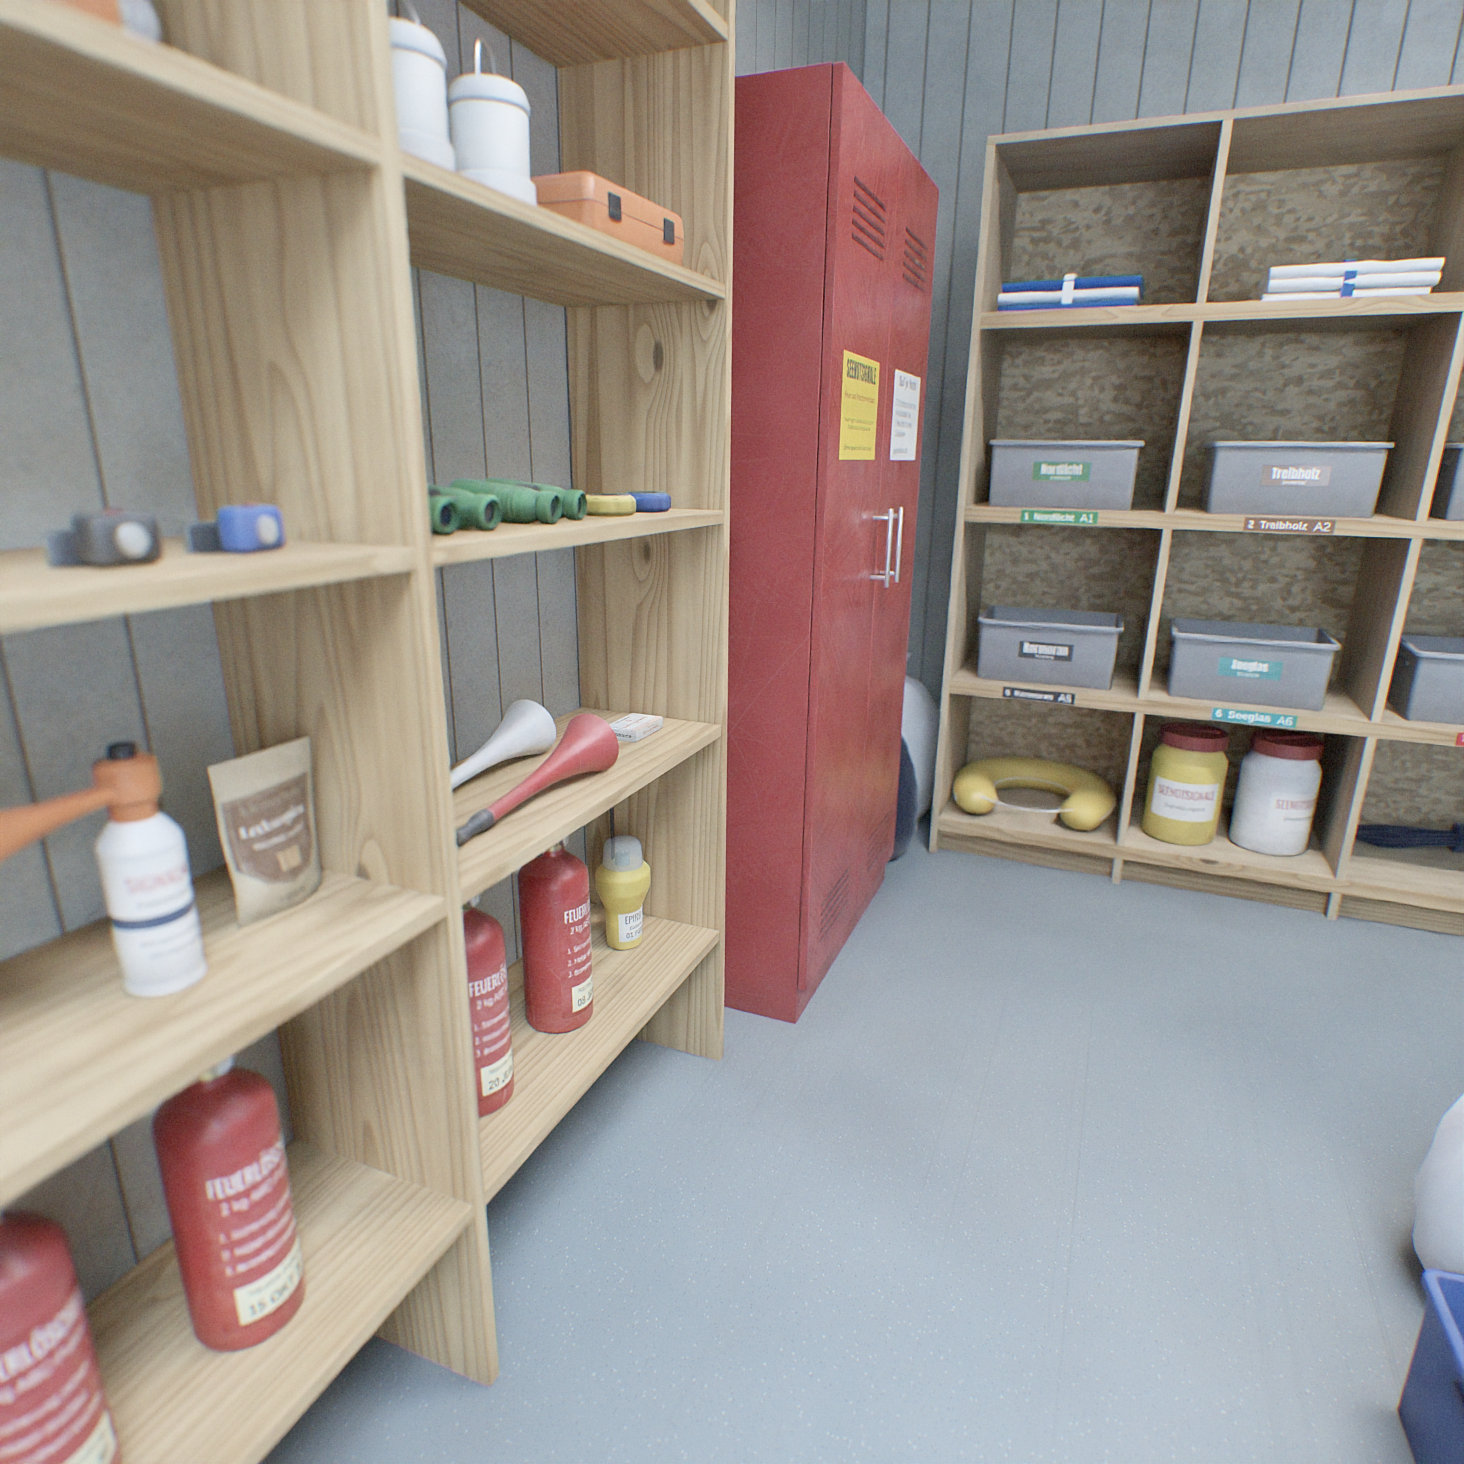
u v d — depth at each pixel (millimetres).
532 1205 1543
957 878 2765
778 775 1895
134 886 803
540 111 1475
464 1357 1245
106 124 721
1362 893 2497
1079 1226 1516
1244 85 2531
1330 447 2311
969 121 2803
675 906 1853
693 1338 1315
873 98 2885
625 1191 1575
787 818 1914
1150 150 2391
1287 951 2378
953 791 2981
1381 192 2473
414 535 912
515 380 1502
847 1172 1624
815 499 1714
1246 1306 1377
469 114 1051
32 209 837
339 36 801
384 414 888
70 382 885
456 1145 1134
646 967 1693
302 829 1007
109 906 814
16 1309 723
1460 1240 1299
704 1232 1494
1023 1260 1450
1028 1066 1914
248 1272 939
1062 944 2397
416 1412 1209
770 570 1783
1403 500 2360
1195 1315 1361
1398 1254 1471
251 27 831
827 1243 1477
